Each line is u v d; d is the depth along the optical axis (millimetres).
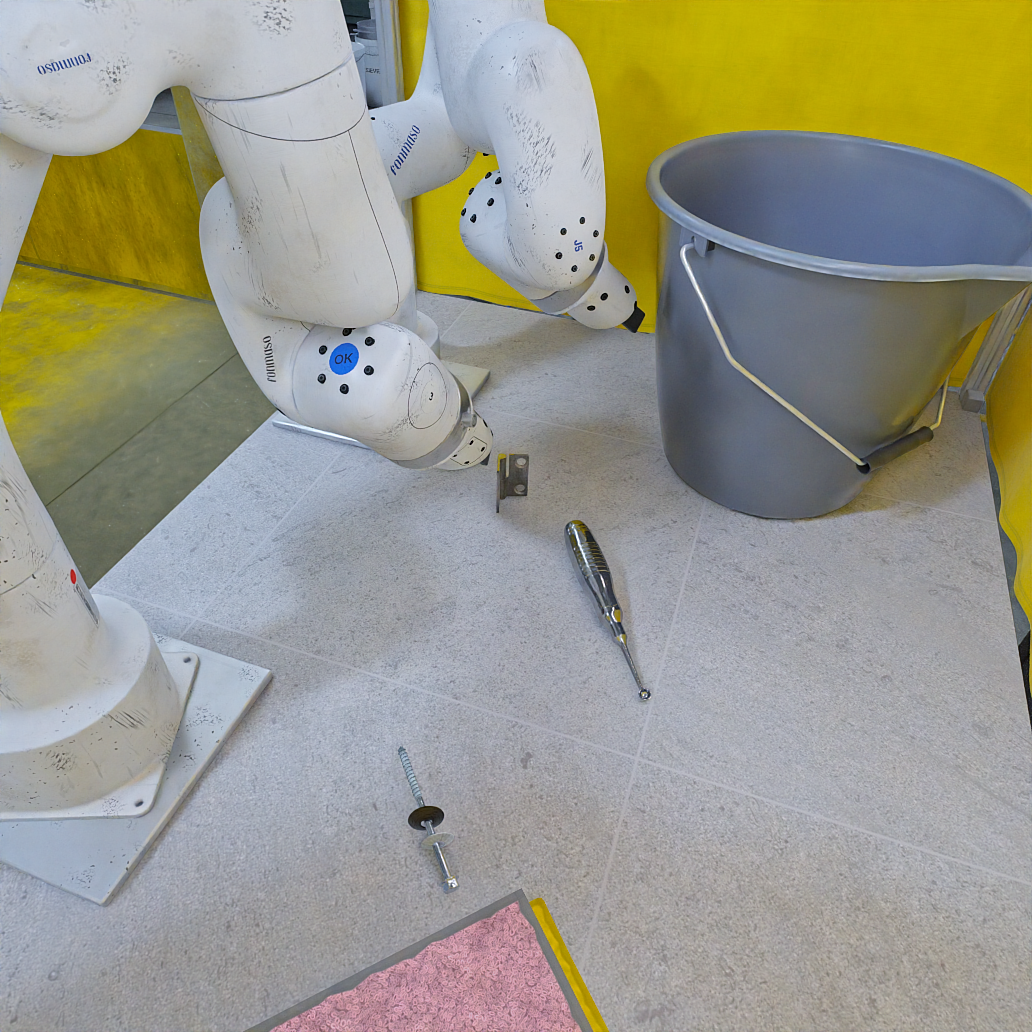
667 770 538
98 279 2925
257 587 655
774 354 586
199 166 2476
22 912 459
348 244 396
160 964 440
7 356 2500
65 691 461
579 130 517
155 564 672
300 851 490
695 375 652
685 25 773
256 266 414
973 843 504
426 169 709
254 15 318
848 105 771
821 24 742
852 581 677
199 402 2338
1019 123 736
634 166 873
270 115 346
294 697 575
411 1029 415
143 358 2516
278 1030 413
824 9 734
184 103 2353
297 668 594
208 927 455
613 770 537
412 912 464
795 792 528
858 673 604
